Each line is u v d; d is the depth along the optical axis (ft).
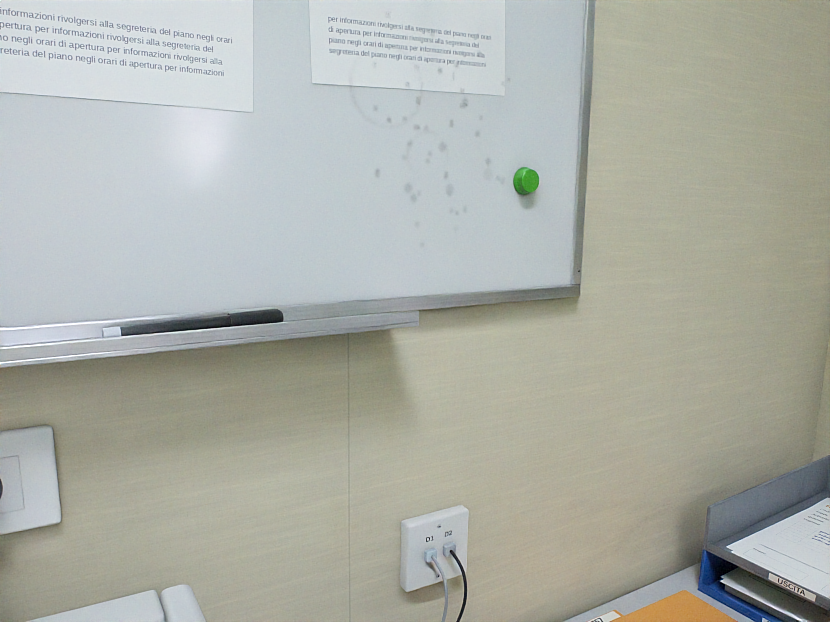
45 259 1.599
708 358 3.089
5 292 1.566
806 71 3.138
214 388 1.907
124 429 1.795
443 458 2.377
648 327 2.832
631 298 2.747
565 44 2.310
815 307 3.517
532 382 2.537
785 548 2.955
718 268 3.018
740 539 3.045
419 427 2.300
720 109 2.849
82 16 1.551
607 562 2.954
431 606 2.463
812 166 3.289
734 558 2.852
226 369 1.916
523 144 2.287
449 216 2.179
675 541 3.199
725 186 2.950
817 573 2.749
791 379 3.507
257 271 1.879
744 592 2.866
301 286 1.955
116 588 1.852
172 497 1.894
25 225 1.565
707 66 2.763
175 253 1.756
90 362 1.724
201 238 1.785
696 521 3.263
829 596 2.584
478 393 2.410
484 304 2.358
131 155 1.661
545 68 2.282
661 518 3.107
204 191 1.768
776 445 3.539
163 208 1.722
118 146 1.642
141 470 1.837
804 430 3.671
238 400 1.950
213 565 1.992
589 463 2.780
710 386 3.134
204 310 1.820
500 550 2.598
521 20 2.199
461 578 2.517
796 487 3.364
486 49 2.145
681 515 3.188
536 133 2.308
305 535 2.139
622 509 2.945
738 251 3.077
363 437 2.191
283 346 1.995
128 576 1.864
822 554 2.901
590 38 2.347
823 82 3.227
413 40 2.007
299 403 2.052
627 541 3.003
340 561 2.224
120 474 1.809
